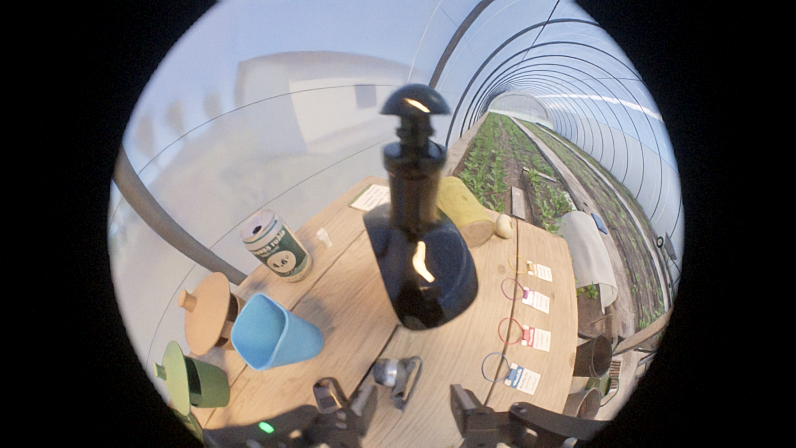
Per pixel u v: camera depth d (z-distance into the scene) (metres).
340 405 0.103
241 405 0.072
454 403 0.057
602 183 2.593
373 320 0.186
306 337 0.124
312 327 0.148
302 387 0.120
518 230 0.281
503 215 0.260
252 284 0.218
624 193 2.345
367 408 0.055
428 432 0.086
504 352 0.141
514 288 0.205
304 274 0.221
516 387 0.103
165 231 0.123
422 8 0.265
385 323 0.183
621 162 2.526
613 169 3.345
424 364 0.145
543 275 0.202
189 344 0.055
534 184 1.878
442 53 0.673
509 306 0.181
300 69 0.261
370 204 0.351
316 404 0.107
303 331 0.121
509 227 0.246
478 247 0.245
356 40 0.294
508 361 0.131
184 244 0.185
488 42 0.815
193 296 0.083
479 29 0.545
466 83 1.564
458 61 0.868
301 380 0.126
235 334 0.085
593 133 4.426
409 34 0.387
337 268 0.244
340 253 0.266
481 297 0.197
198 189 0.211
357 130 0.657
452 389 0.069
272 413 0.082
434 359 0.149
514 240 0.263
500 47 1.013
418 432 0.087
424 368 0.142
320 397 0.106
